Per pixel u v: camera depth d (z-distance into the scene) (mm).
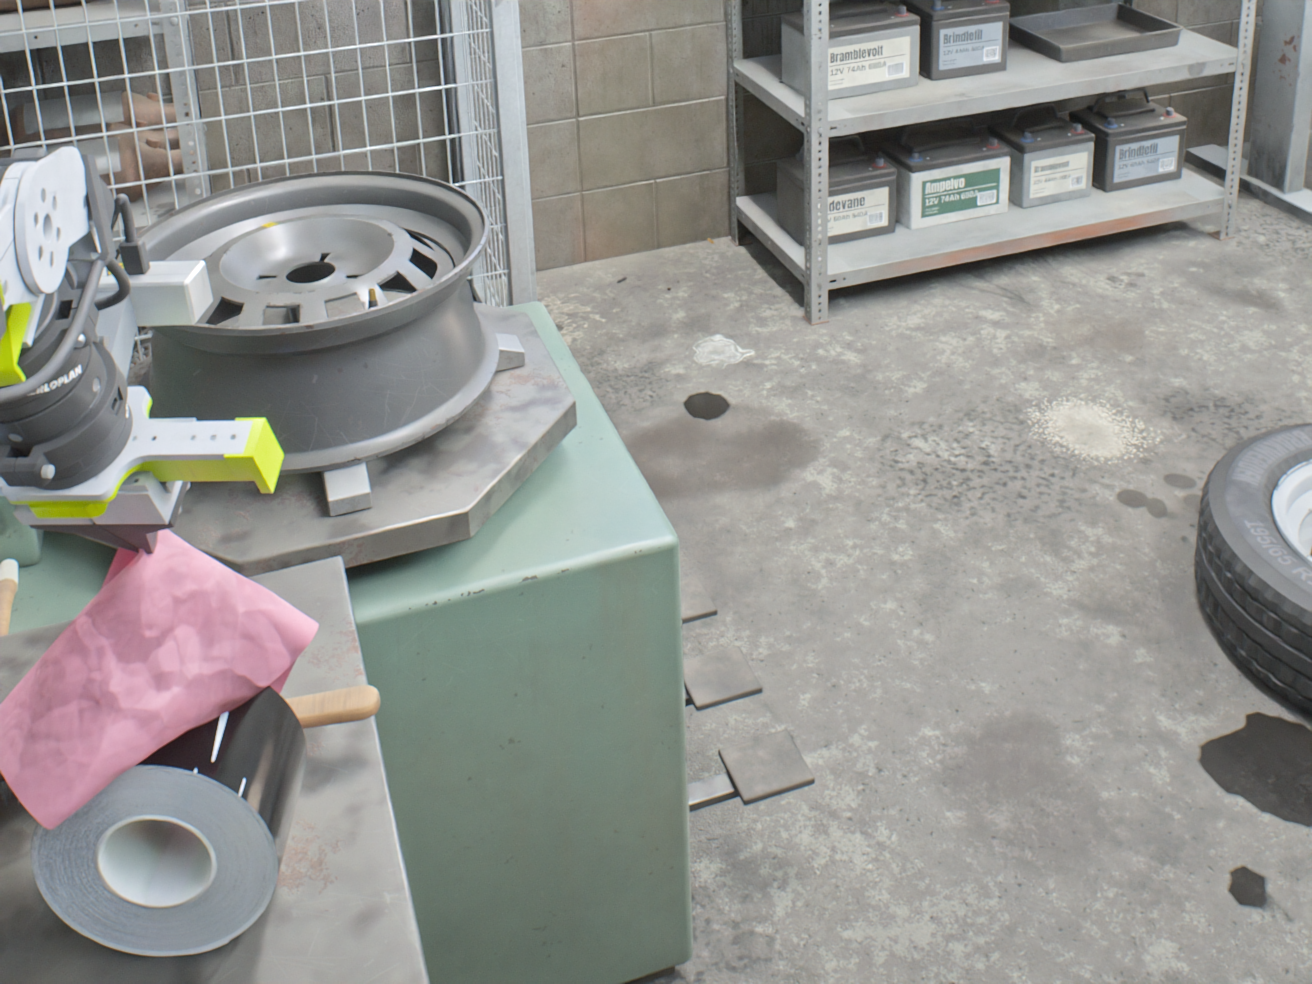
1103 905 1780
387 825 846
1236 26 4094
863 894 1808
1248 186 3859
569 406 1624
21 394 555
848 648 2235
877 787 1970
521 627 1473
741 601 2350
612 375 3062
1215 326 3175
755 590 2375
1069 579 2374
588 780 1559
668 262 3585
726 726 2088
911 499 2601
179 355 1501
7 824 857
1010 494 2605
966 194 3462
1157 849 1857
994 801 1940
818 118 3099
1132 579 2368
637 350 3162
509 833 1543
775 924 1771
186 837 799
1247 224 3680
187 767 733
